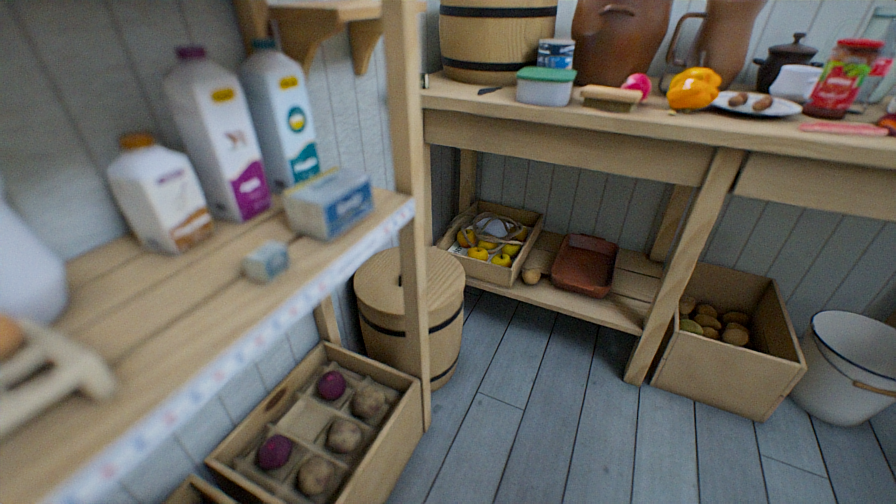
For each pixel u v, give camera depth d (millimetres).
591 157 928
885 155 676
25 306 386
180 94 495
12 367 317
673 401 1170
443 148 1493
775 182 780
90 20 478
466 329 1410
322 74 842
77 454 303
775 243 1267
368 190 599
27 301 386
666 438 1075
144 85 547
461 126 1030
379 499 895
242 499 811
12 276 374
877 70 789
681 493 959
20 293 379
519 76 883
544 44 958
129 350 391
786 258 1276
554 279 1243
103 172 528
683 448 1052
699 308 1379
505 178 1563
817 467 1011
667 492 961
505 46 1002
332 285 519
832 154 705
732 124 781
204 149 531
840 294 1262
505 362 1288
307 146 641
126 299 452
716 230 1324
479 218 1481
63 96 473
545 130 942
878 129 723
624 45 938
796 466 1013
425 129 1081
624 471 1002
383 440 829
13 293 375
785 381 1016
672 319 1141
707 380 1116
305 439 891
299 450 868
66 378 309
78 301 447
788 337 1078
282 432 890
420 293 802
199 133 519
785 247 1261
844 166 721
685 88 810
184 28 575
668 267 983
